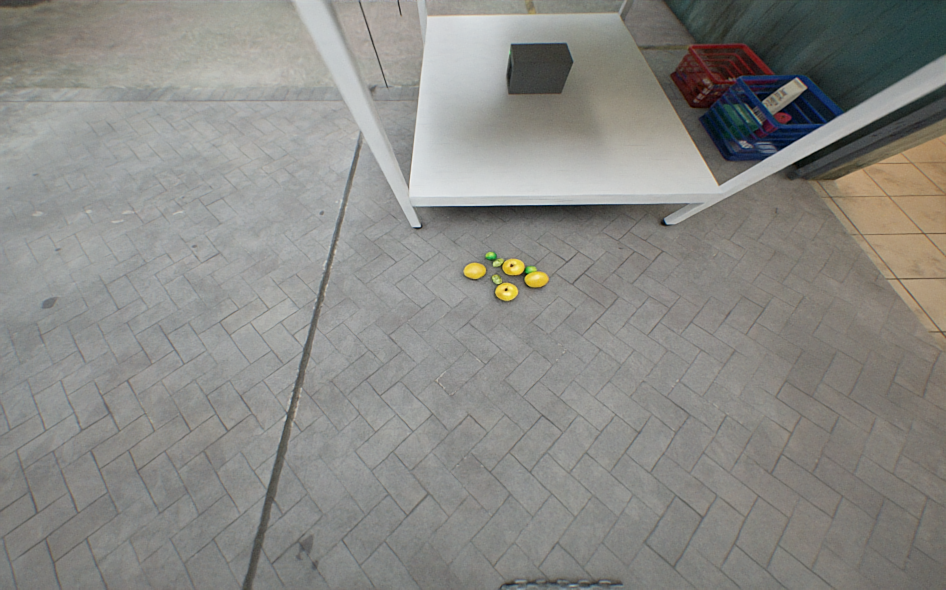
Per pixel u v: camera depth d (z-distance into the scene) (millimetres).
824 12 976
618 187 735
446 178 758
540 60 825
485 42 1093
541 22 1164
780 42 1113
